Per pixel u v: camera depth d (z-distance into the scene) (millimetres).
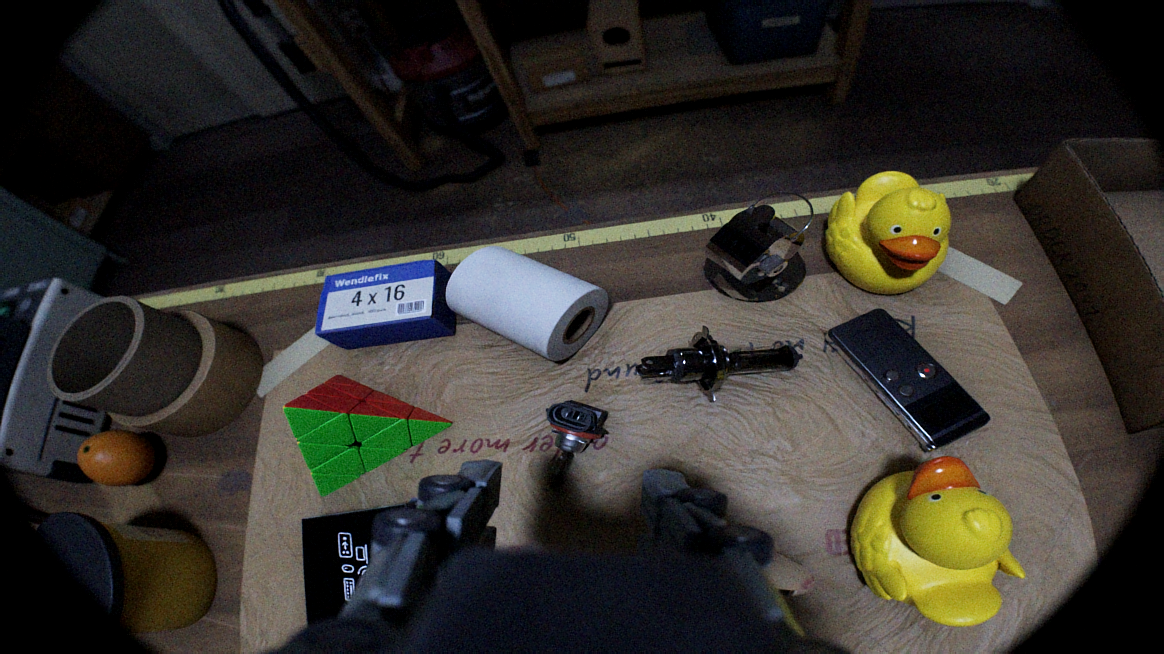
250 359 359
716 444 282
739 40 1343
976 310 292
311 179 1816
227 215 1813
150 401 299
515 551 56
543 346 286
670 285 341
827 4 1235
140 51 1733
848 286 316
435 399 329
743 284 327
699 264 346
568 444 279
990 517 174
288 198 1786
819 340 302
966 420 250
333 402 286
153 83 1895
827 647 66
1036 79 1447
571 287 289
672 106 1654
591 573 51
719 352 271
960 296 298
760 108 1577
